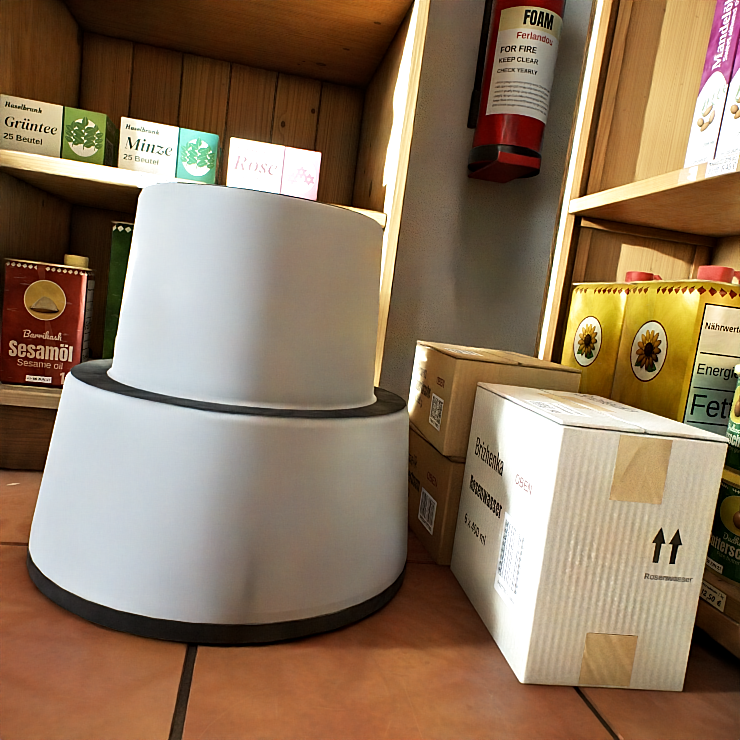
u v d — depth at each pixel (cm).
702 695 56.8
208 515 53.4
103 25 118.7
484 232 143.9
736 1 72.9
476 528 68.9
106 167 87.9
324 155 134.0
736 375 73.8
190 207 57.8
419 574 73.7
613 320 90.2
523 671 54.3
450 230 142.4
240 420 53.9
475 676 54.6
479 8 137.2
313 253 59.0
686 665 56.5
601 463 52.8
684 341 73.5
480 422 71.4
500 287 146.3
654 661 56.0
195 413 53.7
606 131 103.3
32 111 87.4
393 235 95.6
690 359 72.9
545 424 55.0
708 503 54.7
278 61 124.1
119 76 125.2
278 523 54.8
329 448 57.0
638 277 89.9
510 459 61.7
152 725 43.8
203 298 57.5
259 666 51.9
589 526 53.4
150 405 54.3
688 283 74.9
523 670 54.3
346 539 58.6
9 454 91.9
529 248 146.3
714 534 67.8
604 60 102.3
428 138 138.8
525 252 146.3
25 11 95.6
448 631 61.6
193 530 53.4
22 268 90.4
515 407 61.9
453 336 145.8
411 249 141.4
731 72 72.5
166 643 53.5
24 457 92.3
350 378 63.9
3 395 89.2
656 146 105.8
